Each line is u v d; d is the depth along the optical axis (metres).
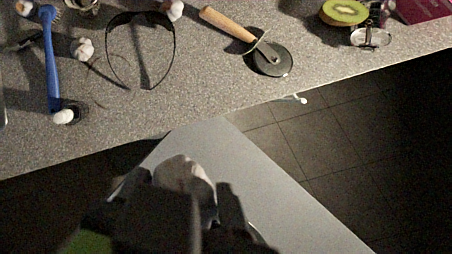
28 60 0.439
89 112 0.391
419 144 1.000
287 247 0.411
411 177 0.971
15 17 0.474
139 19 0.429
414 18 0.343
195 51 0.394
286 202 0.431
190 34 0.405
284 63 0.361
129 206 0.090
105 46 0.389
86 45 0.389
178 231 0.075
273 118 1.118
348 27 0.368
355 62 0.351
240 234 0.099
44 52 0.439
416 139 1.007
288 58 0.363
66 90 0.409
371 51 0.328
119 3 0.446
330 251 0.401
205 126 0.492
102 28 0.435
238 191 0.448
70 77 0.415
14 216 1.165
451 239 0.896
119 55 0.414
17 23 0.469
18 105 0.415
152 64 0.399
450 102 1.028
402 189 0.964
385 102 1.066
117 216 0.110
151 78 0.392
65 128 0.389
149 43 0.412
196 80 0.379
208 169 0.467
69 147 0.379
